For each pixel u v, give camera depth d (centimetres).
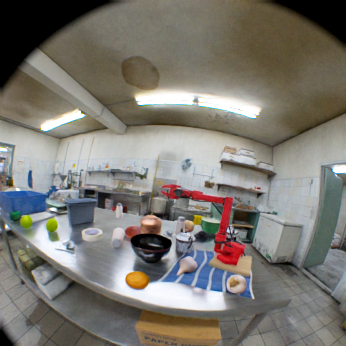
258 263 48.3
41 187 262.3
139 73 103.4
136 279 28.3
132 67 88.1
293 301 91.9
